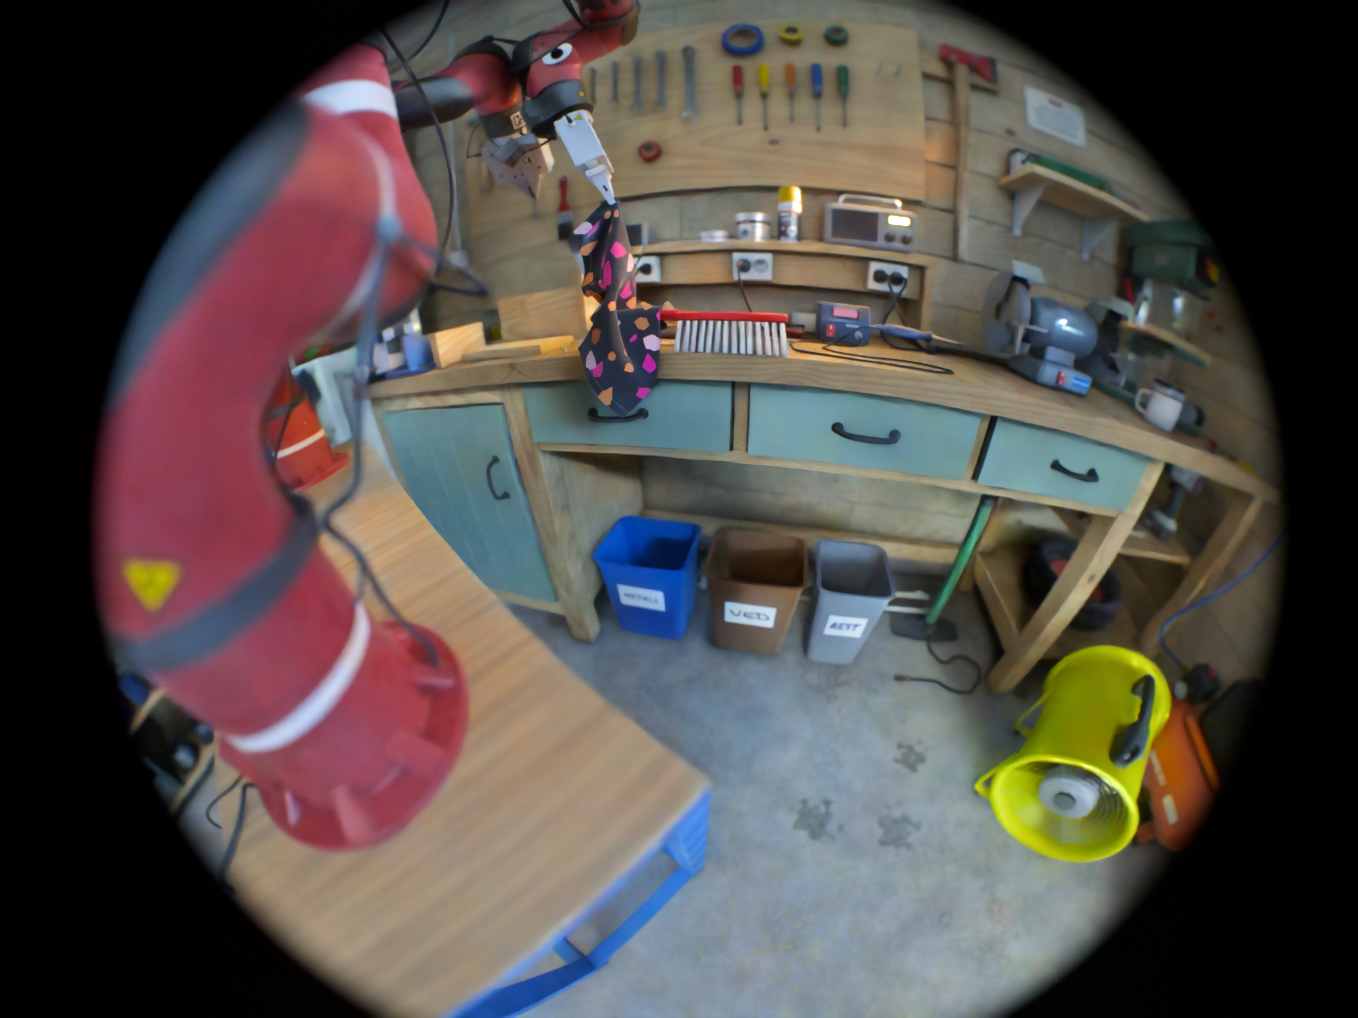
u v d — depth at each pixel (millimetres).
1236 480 307
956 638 1102
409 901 110
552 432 738
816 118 612
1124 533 524
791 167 719
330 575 160
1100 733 420
